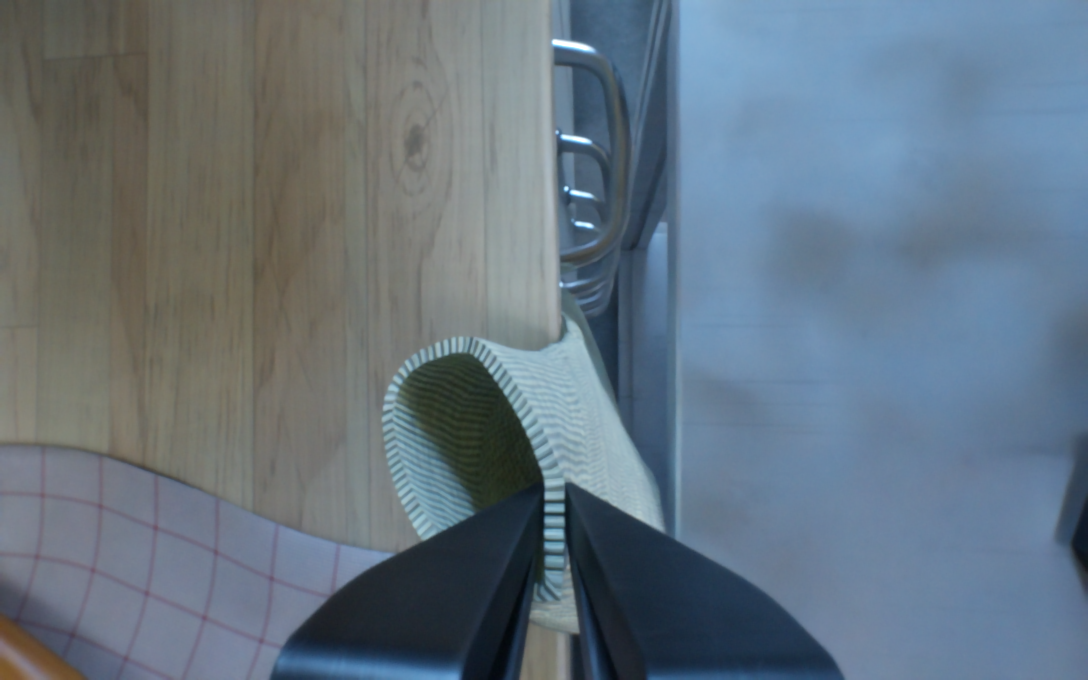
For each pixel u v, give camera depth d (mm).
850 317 236
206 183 239
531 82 228
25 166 248
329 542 226
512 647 108
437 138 230
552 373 177
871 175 238
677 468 241
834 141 240
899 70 239
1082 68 232
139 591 232
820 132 241
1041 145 232
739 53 246
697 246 244
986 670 225
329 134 235
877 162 238
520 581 108
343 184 233
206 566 230
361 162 233
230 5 242
